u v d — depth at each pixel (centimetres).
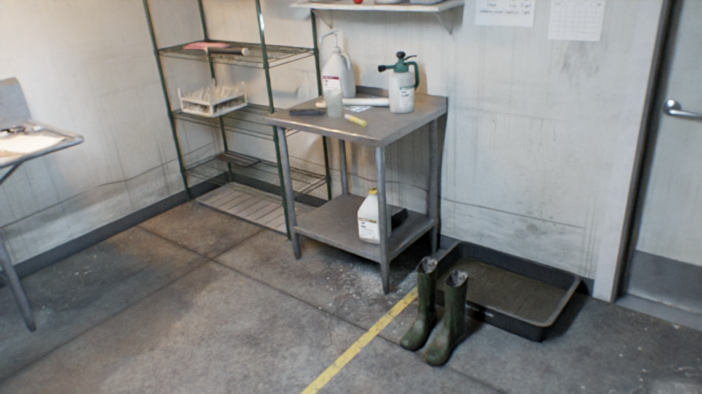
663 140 236.7
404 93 269.4
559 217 269.7
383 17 289.0
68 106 325.8
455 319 241.6
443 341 241.9
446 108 283.6
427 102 289.0
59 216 336.1
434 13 269.8
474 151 285.5
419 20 276.4
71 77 323.5
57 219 335.5
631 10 216.6
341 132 255.9
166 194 393.5
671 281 257.8
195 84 392.4
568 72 240.5
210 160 409.0
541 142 260.6
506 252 297.2
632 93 227.3
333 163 355.2
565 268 278.5
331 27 312.7
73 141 267.1
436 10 241.2
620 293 271.8
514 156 272.2
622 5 217.9
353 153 340.6
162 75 360.9
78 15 319.1
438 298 273.2
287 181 301.1
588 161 250.1
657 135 237.5
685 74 222.4
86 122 336.3
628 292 273.3
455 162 295.5
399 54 265.2
